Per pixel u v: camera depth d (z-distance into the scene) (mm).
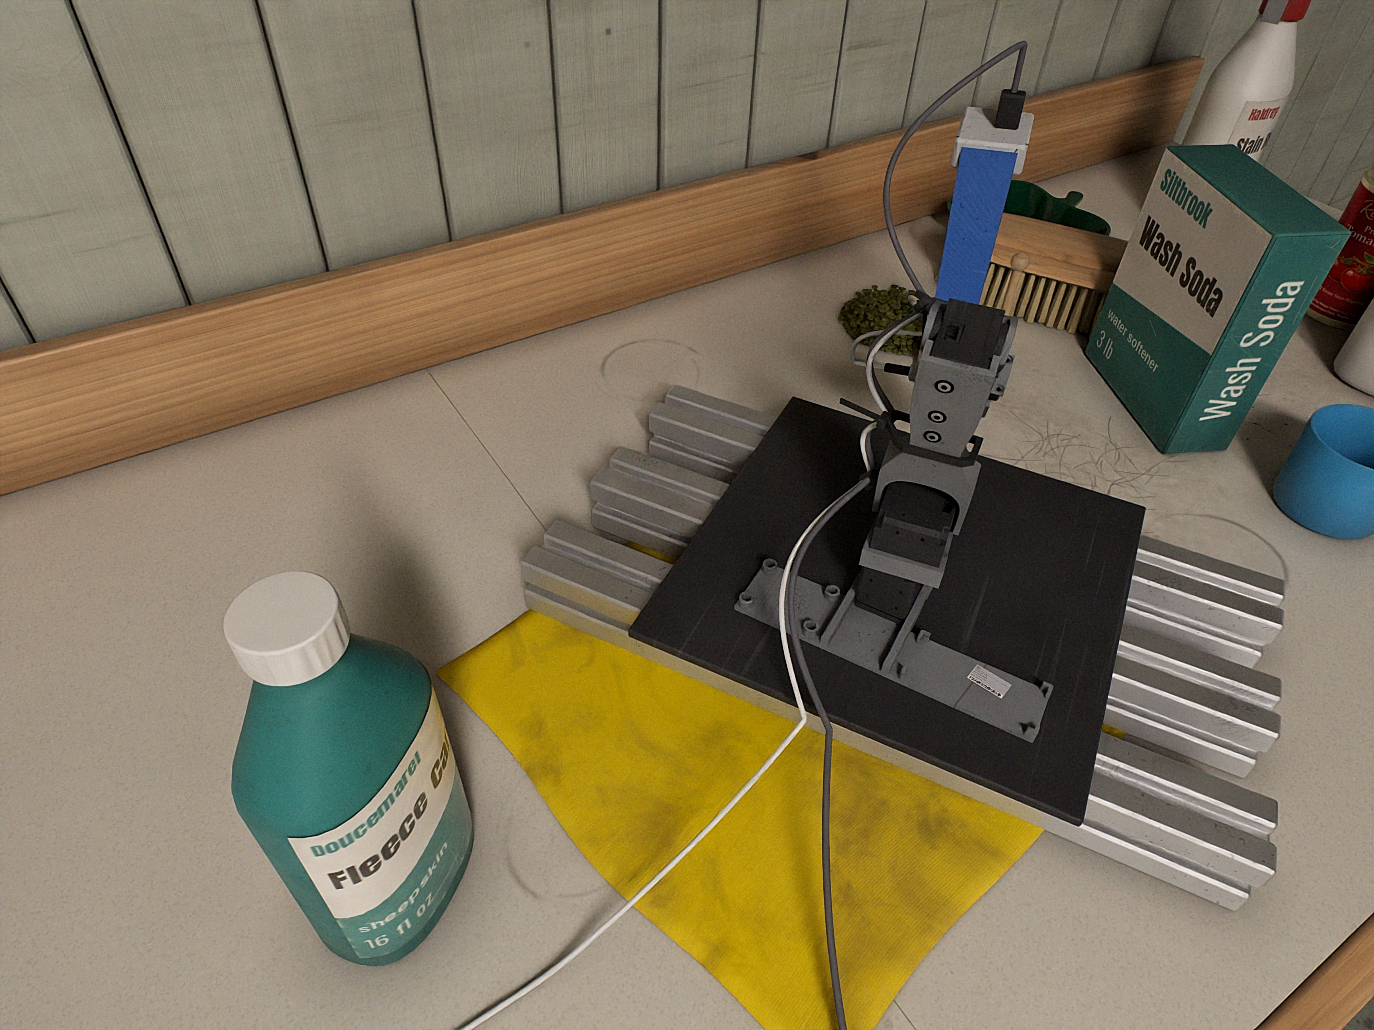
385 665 328
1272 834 458
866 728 438
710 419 613
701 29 686
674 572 505
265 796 307
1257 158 856
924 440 407
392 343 681
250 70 543
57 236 541
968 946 413
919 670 460
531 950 405
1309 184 1392
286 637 282
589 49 648
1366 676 530
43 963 395
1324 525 607
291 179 592
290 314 626
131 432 615
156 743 472
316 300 630
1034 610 495
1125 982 405
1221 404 638
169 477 614
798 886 429
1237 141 830
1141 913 427
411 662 348
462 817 408
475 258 677
